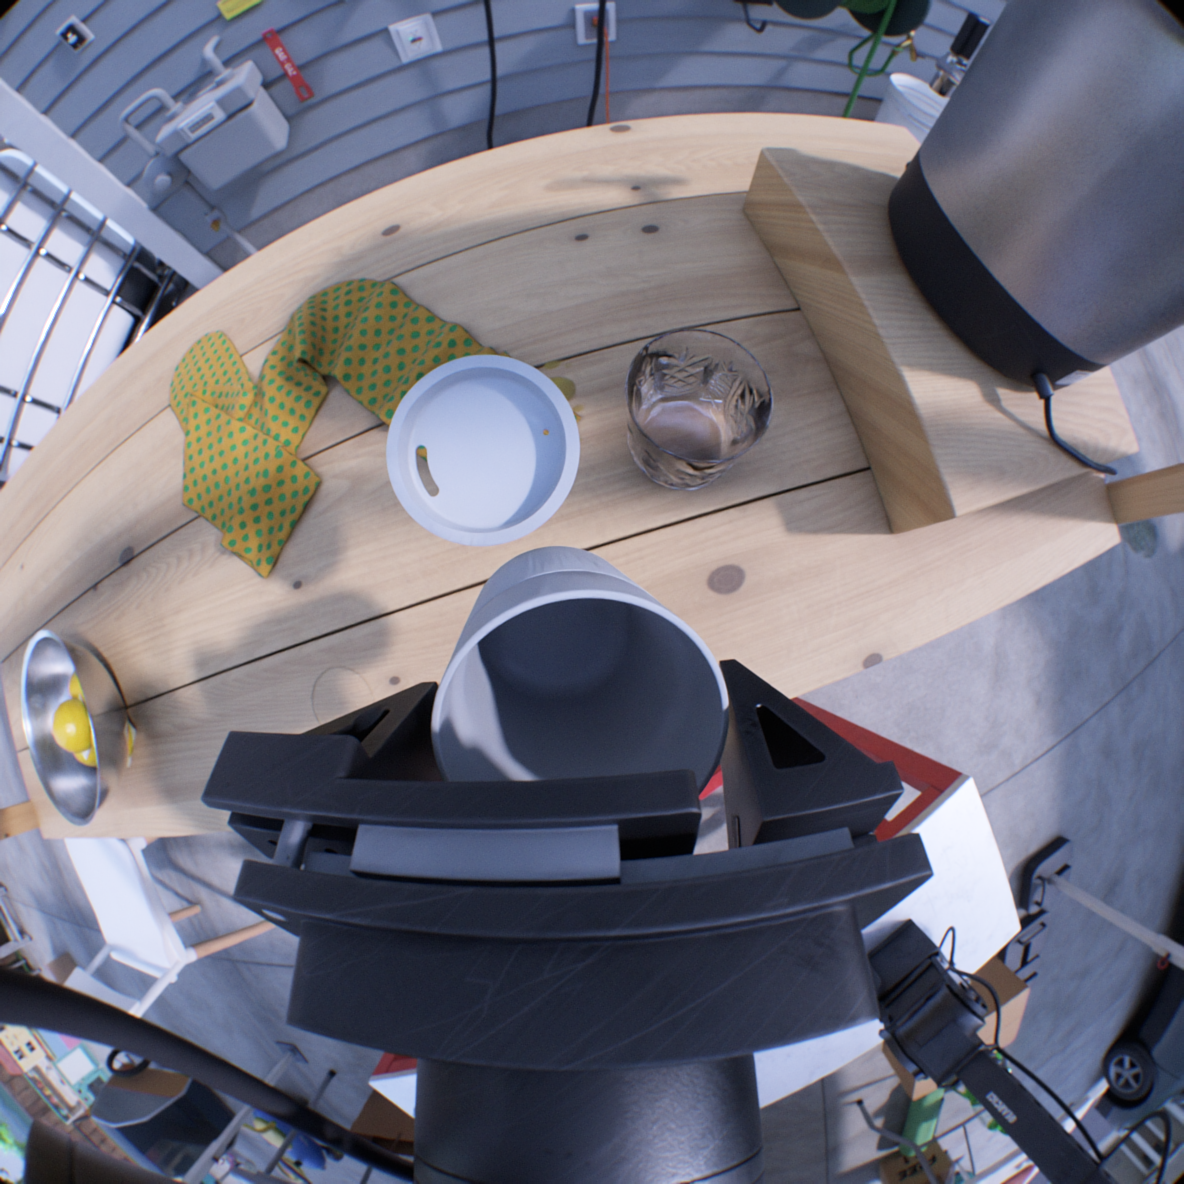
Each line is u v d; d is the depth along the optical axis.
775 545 0.346
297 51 0.523
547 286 0.358
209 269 1.132
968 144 0.135
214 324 0.374
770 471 0.347
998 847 1.059
